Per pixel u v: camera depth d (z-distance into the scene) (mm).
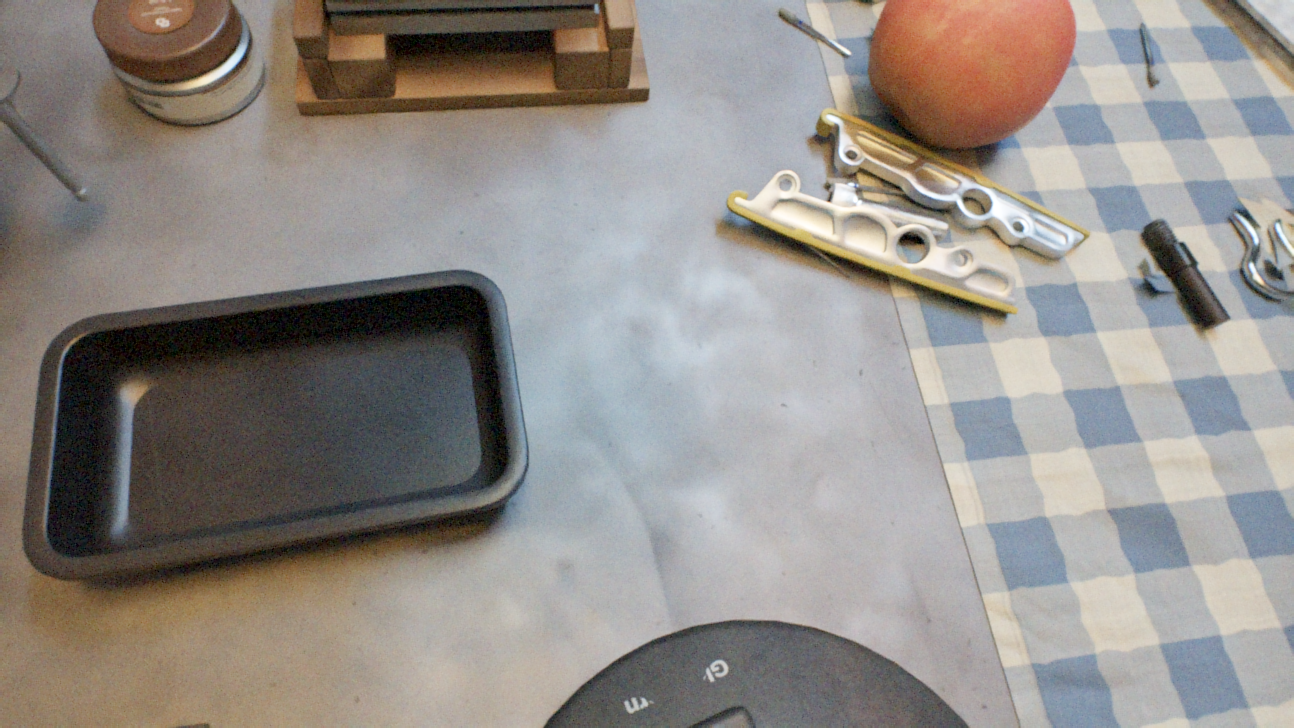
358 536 271
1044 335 327
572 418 295
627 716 235
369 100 339
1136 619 280
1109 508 297
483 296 281
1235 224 357
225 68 322
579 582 271
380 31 322
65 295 299
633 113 359
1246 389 324
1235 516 300
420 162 338
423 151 340
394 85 338
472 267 319
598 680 243
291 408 284
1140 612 282
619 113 358
